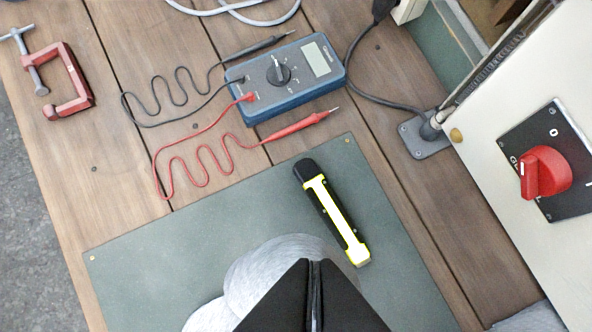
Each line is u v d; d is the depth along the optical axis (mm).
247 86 632
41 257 1469
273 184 627
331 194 603
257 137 651
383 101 663
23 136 641
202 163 637
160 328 570
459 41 600
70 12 700
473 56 594
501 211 458
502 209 455
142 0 710
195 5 710
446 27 610
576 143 322
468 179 640
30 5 702
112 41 688
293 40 697
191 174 632
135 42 689
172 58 683
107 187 623
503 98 380
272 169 634
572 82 307
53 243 1483
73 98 660
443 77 669
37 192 1529
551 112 329
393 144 652
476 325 584
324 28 704
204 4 711
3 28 689
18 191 1529
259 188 625
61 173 627
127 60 680
